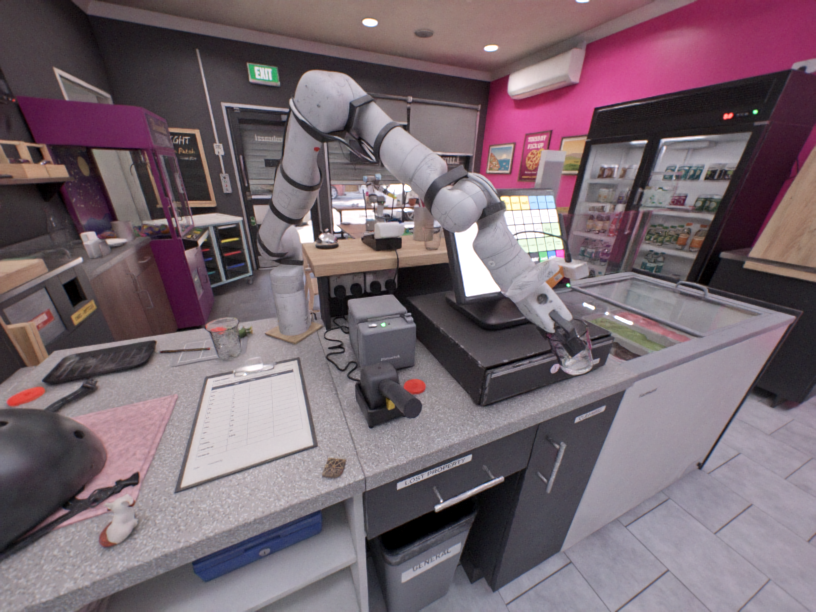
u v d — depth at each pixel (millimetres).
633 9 2875
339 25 3264
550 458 787
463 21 3127
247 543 613
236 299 3465
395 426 614
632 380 788
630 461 1081
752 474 1545
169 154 2536
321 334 952
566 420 740
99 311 1507
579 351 540
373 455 550
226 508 462
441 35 3450
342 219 4447
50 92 2237
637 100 2455
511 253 496
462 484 661
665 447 1180
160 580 618
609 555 1202
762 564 1191
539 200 816
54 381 708
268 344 893
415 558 836
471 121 4916
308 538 689
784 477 1535
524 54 3959
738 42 2374
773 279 1904
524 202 796
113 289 1739
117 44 3131
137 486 488
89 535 427
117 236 2151
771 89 1831
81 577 385
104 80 3098
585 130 3538
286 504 468
